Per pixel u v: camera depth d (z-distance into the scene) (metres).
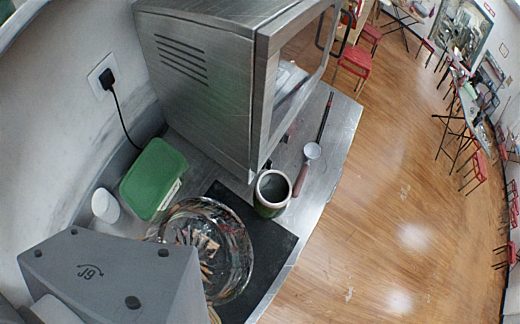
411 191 1.481
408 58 2.579
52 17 0.141
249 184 0.560
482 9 1.066
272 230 0.506
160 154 0.489
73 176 0.371
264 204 0.452
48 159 0.268
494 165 1.731
